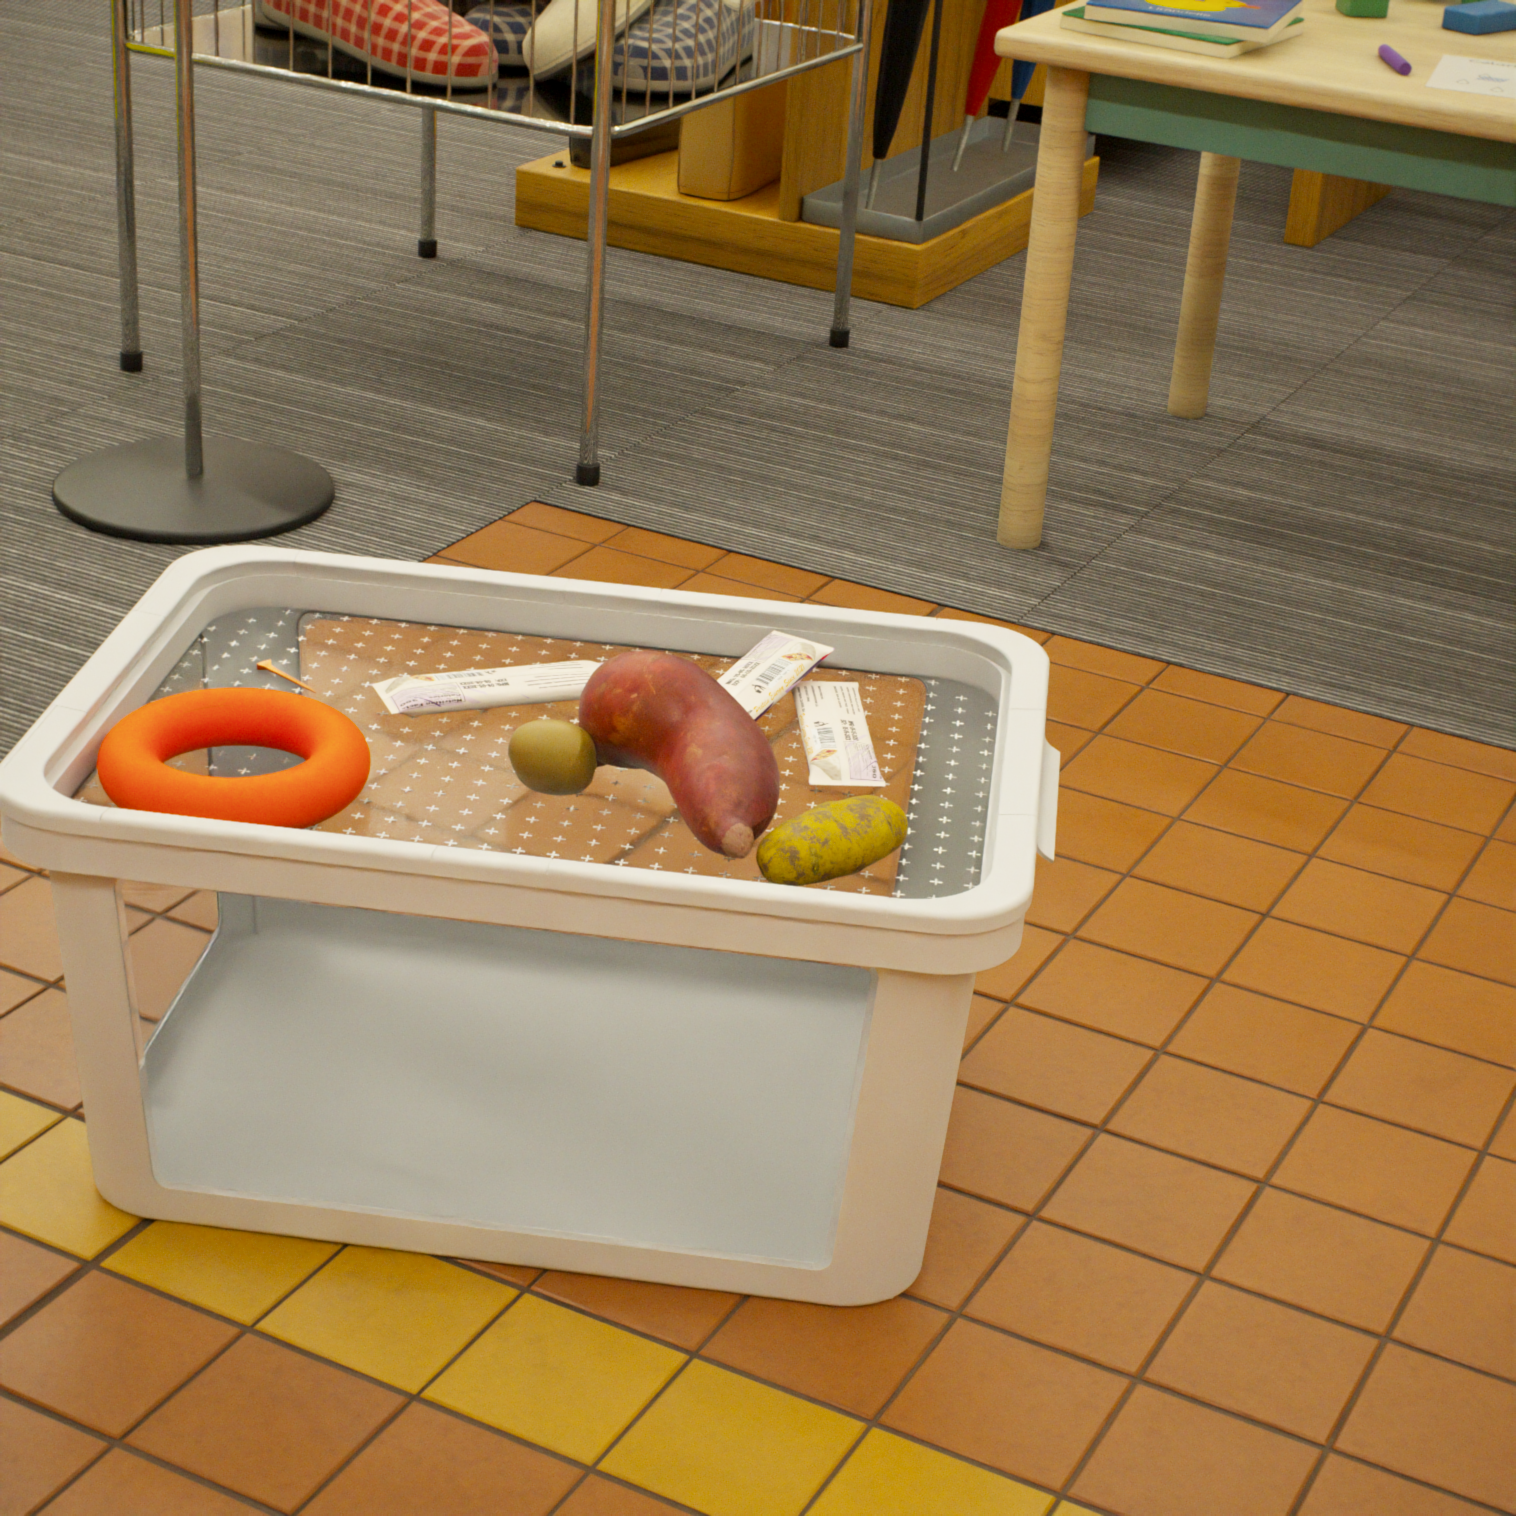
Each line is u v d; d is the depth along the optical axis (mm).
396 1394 1468
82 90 4028
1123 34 2406
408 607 1792
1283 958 1952
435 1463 1422
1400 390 3148
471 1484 1409
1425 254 3688
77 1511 1373
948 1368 1518
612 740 1565
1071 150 2464
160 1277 1545
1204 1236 1644
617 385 2985
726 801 1495
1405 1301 1603
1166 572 2598
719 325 3203
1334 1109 1779
